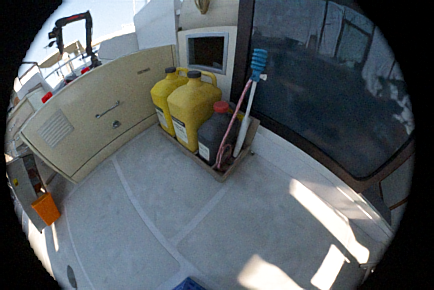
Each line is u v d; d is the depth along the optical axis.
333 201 0.458
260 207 0.557
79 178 0.545
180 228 0.485
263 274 0.306
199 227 0.494
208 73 0.515
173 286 0.269
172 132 0.774
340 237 0.306
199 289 0.267
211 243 0.440
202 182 0.662
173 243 0.430
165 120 0.698
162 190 0.617
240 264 0.360
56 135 0.309
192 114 0.503
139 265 0.316
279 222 0.487
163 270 0.324
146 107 0.845
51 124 0.258
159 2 0.425
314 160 0.488
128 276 0.252
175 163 0.742
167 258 0.372
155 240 0.427
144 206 0.542
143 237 0.426
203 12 0.374
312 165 0.512
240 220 0.517
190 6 0.400
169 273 0.317
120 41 0.790
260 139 0.701
